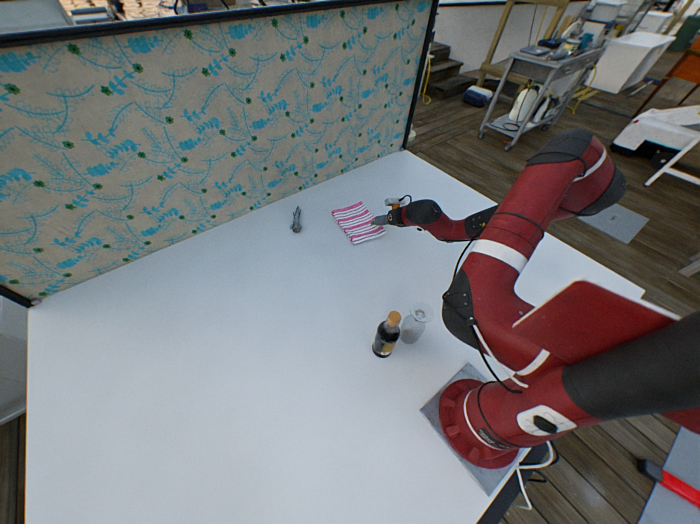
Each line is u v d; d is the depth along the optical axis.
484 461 0.636
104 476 0.629
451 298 0.540
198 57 0.758
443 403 0.713
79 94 0.667
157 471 0.635
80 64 0.636
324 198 1.298
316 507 0.597
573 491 1.180
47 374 0.773
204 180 1.002
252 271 1.014
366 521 0.584
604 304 0.311
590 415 0.368
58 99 0.651
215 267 1.025
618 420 1.355
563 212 0.642
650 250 2.096
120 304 0.920
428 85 3.998
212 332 0.858
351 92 1.135
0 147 0.646
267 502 0.602
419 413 0.716
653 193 2.564
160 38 0.688
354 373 0.781
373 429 0.692
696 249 2.105
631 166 2.865
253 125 0.977
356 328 0.870
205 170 0.979
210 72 0.797
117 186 0.845
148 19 0.650
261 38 0.818
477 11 4.097
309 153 1.213
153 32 0.673
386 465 0.646
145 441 0.673
